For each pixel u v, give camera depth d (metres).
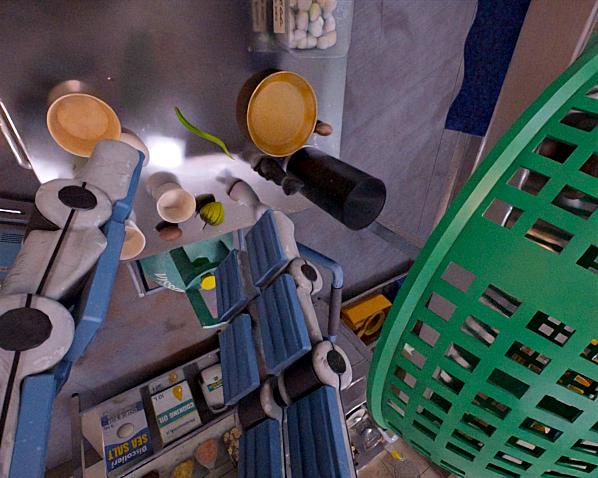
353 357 1.854
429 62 1.874
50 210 0.069
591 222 0.119
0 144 1.034
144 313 1.649
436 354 0.151
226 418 1.614
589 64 0.137
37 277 0.062
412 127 2.069
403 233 0.598
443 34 1.828
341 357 0.099
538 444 0.140
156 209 0.561
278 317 0.106
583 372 0.122
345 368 0.097
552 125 0.134
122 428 1.637
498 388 0.138
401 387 0.174
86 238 0.071
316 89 0.617
